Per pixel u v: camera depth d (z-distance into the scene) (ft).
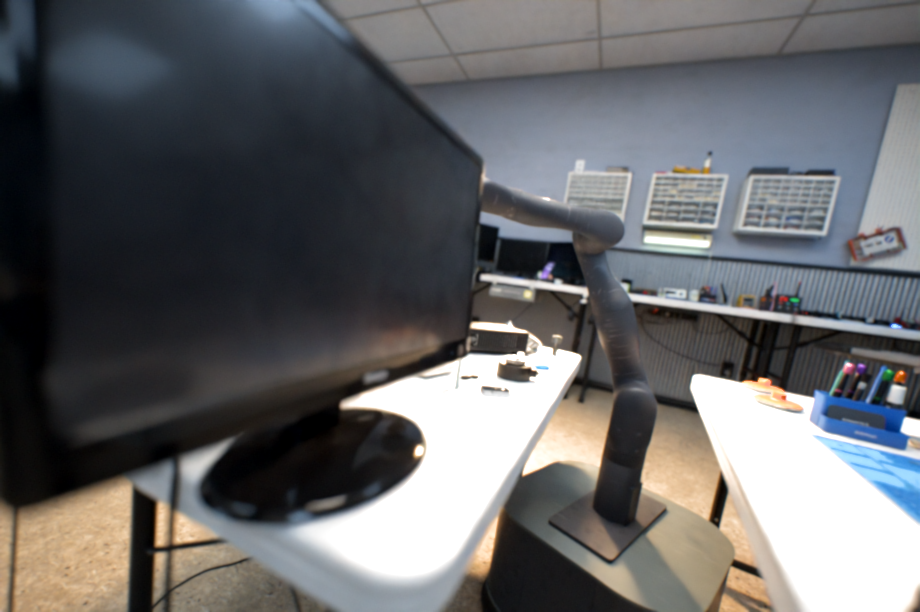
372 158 1.130
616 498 2.877
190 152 0.675
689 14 8.177
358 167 1.079
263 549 0.999
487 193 2.625
